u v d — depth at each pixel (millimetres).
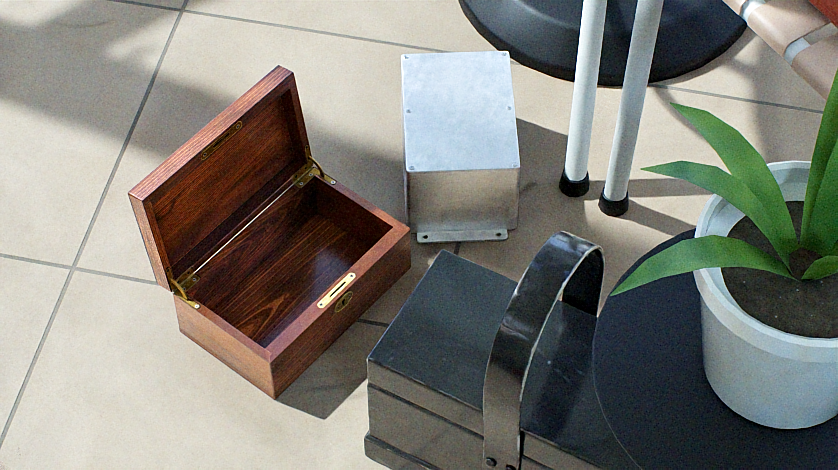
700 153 2060
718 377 1301
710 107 2103
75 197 2025
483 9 2165
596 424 1637
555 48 2119
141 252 1978
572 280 1704
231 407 1855
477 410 1650
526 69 2141
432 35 2176
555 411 1646
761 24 1636
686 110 1235
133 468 1811
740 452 1299
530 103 2108
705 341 1295
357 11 2201
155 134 2082
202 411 1852
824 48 1614
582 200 2019
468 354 1685
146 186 1773
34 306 1934
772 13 1639
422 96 1974
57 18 2197
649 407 1322
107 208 2016
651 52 1795
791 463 1293
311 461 1815
